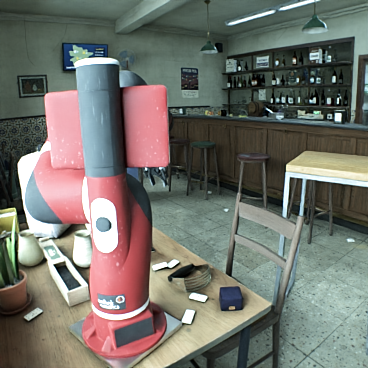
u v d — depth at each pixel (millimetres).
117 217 554
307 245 2552
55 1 3836
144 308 621
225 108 7150
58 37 4646
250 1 4199
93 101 494
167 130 561
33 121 4735
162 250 1081
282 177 3457
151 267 966
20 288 715
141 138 562
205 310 746
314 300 1799
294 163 1396
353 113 4614
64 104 551
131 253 583
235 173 4151
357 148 2608
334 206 2914
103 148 518
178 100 6330
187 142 4210
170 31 5813
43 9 4107
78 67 486
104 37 5105
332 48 4664
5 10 3975
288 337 1506
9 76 4349
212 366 957
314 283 1984
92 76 482
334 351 1373
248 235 2823
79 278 814
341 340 1440
